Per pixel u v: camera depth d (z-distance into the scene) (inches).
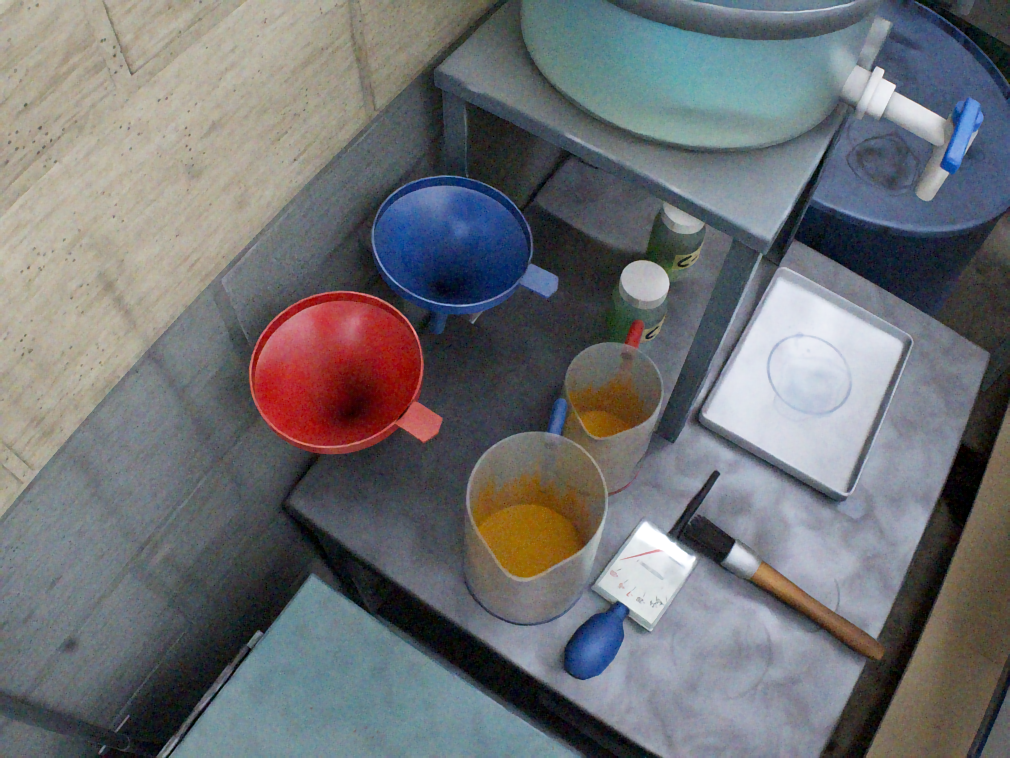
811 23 22.09
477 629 35.09
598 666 32.84
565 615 35.39
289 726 30.78
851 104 26.94
